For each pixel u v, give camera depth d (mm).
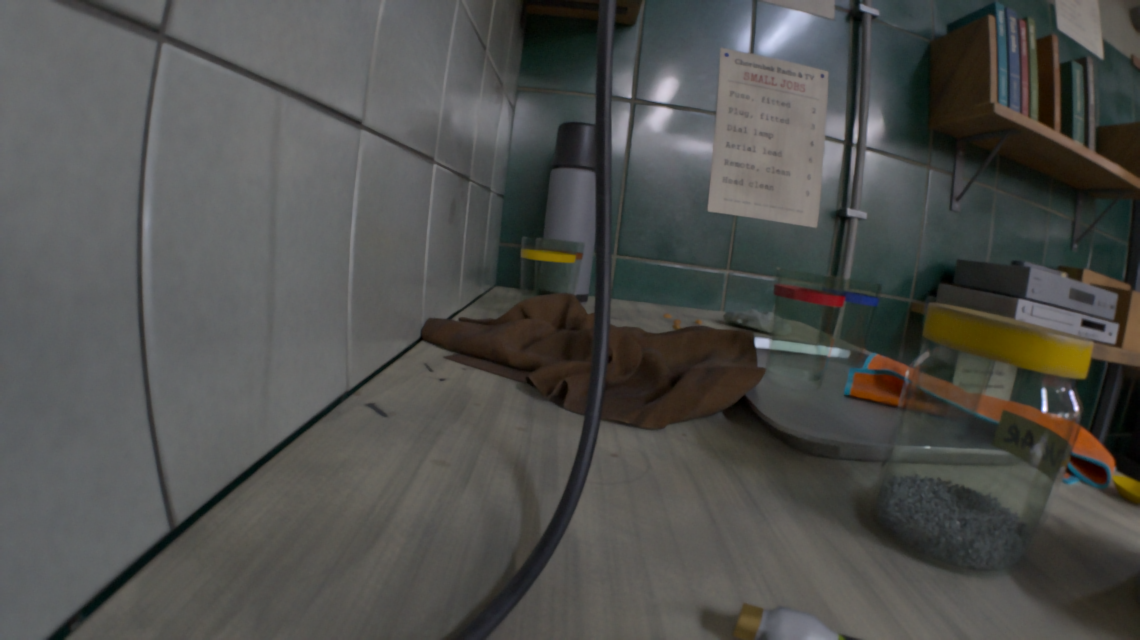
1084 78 602
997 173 807
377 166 274
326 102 198
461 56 410
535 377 308
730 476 226
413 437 230
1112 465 217
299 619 107
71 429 85
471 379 330
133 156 97
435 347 401
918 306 836
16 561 62
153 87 99
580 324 440
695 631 124
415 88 312
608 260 178
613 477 216
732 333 417
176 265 123
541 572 138
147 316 113
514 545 158
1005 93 610
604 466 226
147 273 111
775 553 164
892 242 838
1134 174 676
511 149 807
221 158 135
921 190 817
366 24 217
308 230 205
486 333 382
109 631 80
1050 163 725
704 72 780
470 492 189
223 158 136
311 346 222
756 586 145
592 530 173
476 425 255
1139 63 712
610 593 139
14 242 64
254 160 154
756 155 807
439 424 250
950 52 697
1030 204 817
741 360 396
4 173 58
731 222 833
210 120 125
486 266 730
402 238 340
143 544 109
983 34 601
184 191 121
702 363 378
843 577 149
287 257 190
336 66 199
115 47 80
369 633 109
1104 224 821
